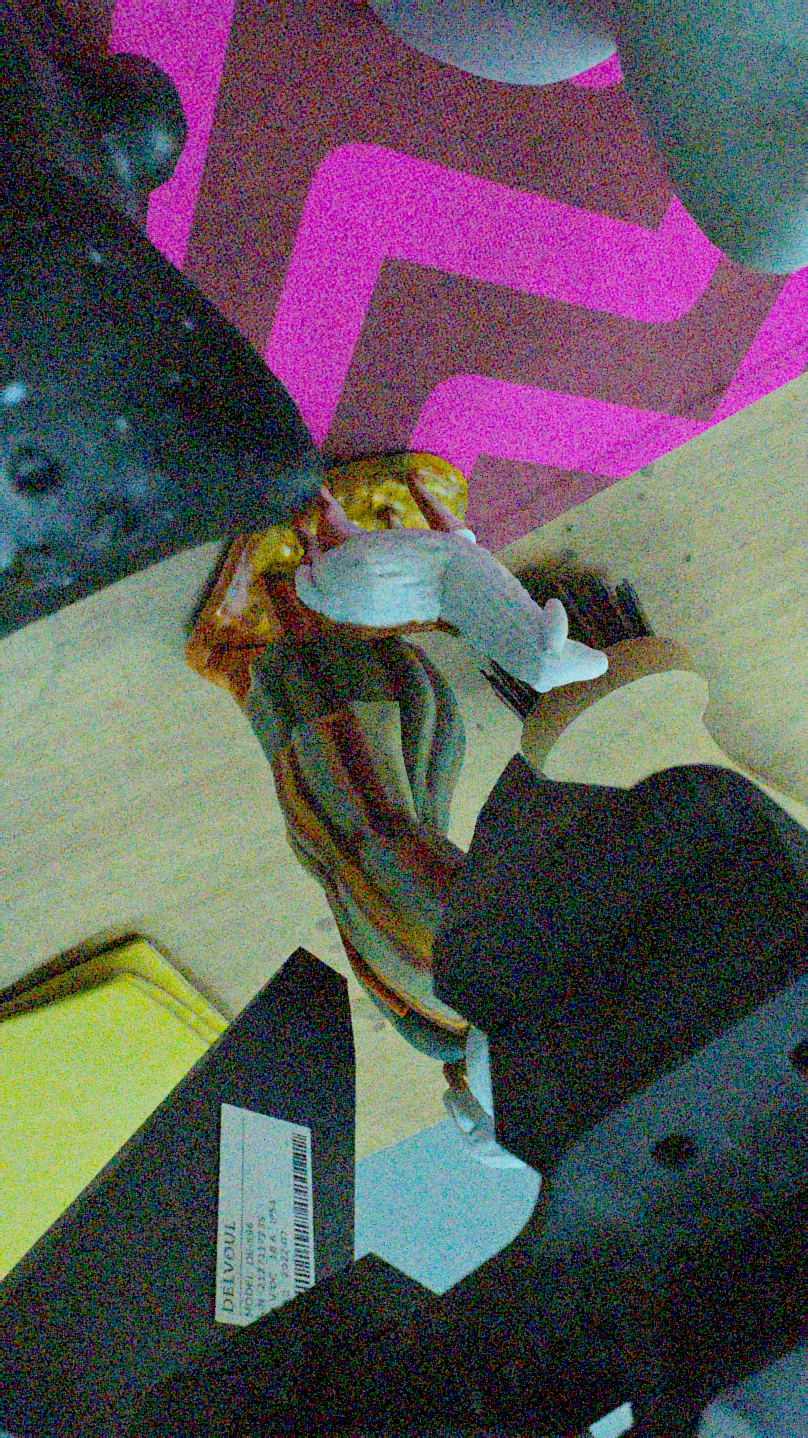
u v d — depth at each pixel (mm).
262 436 84
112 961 294
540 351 215
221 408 86
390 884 170
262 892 300
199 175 176
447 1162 1507
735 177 83
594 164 195
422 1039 177
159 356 85
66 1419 121
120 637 232
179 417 84
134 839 272
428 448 221
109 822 265
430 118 181
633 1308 94
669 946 85
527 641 186
